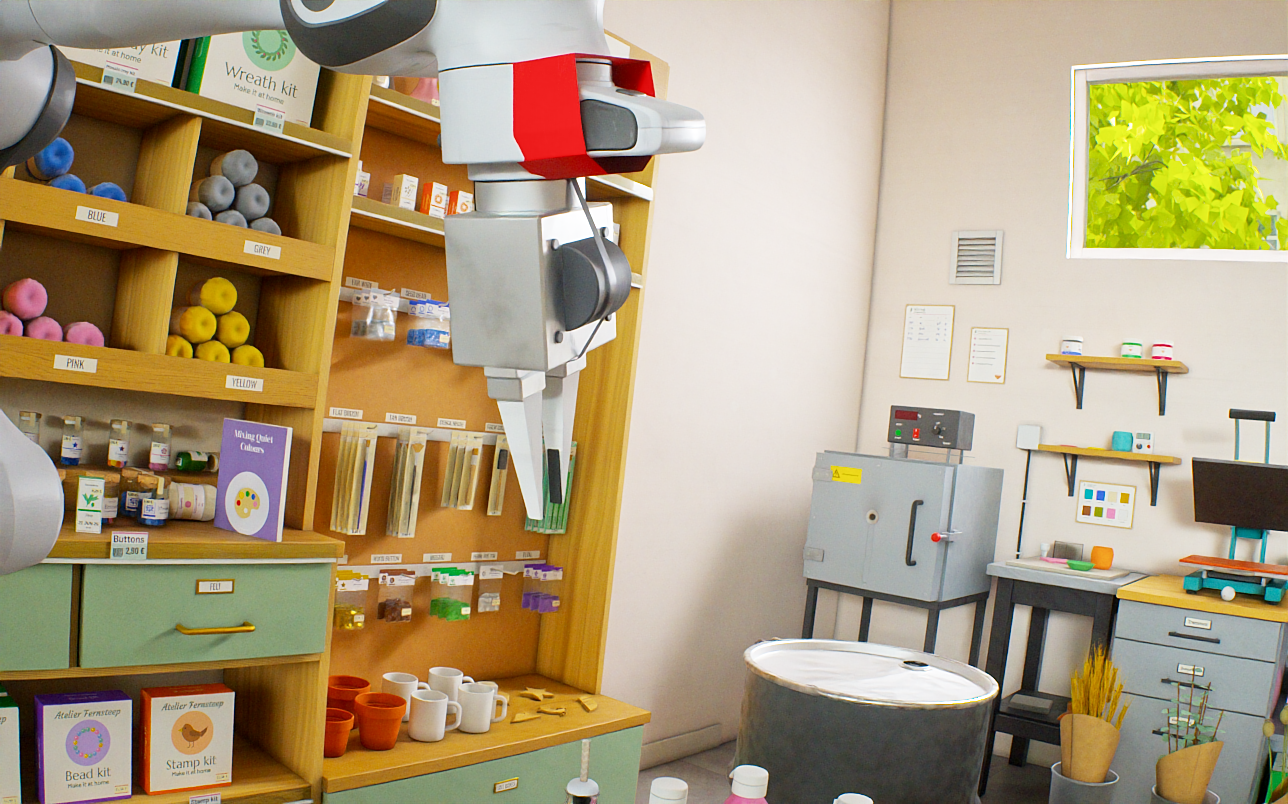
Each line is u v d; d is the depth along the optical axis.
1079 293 3.516
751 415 3.461
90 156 1.693
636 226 2.626
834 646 1.945
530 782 2.133
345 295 2.167
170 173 1.635
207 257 1.619
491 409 2.530
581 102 0.434
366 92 1.841
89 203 1.443
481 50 0.438
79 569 1.374
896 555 3.151
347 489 2.124
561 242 0.472
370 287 2.223
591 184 2.564
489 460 2.535
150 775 1.517
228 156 1.696
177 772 1.556
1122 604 2.678
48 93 0.652
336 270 1.824
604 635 2.568
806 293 3.700
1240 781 2.367
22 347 1.375
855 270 3.991
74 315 1.697
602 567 2.582
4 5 0.549
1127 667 2.643
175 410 1.874
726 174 3.266
